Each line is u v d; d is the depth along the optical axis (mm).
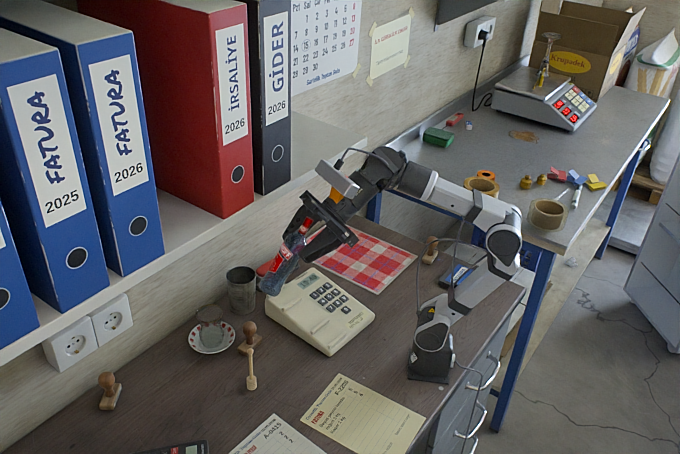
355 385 1246
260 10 807
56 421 1136
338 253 1630
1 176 639
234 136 857
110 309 1114
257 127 907
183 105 841
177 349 1307
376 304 1465
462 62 2177
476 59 2278
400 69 1803
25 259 706
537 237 1586
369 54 1625
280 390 1226
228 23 768
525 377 2275
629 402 2198
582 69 2398
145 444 1103
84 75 627
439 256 1647
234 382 1237
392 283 1537
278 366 1280
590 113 2277
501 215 1026
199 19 747
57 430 1119
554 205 1643
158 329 1317
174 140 890
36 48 588
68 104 624
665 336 2407
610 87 2551
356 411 1190
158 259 820
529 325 1767
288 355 1308
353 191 978
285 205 1555
